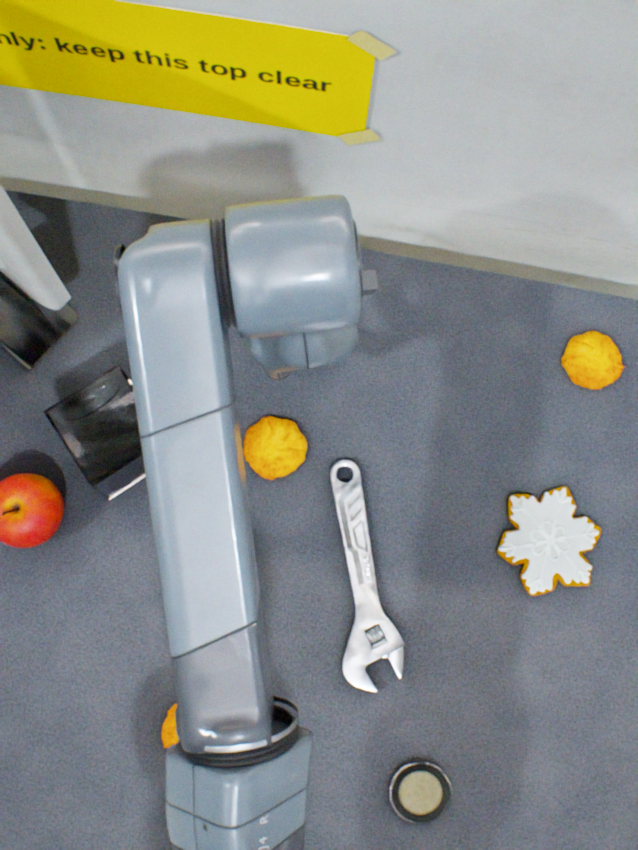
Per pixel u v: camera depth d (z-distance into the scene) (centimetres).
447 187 89.1
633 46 64.1
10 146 96.0
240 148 88.8
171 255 52.8
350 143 83.5
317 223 52.6
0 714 81.9
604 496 88.1
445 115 77.2
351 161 87.6
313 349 66.6
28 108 87.7
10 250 68.8
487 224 95.0
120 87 80.8
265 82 76.4
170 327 53.2
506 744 82.5
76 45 75.4
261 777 55.6
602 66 67.0
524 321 92.0
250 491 87.3
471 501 87.7
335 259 52.4
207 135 87.4
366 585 84.7
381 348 91.0
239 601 55.1
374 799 81.1
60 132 91.4
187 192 100.0
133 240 93.0
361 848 80.0
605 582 86.2
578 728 83.0
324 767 81.6
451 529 87.0
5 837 79.3
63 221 93.3
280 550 86.1
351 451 88.5
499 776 81.8
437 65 70.7
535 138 78.0
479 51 68.1
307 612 84.9
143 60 76.1
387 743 82.3
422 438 89.0
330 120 80.4
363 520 86.2
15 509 80.3
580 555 86.1
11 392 88.9
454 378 90.5
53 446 87.8
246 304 53.0
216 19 69.2
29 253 70.5
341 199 54.0
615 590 86.0
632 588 86.1
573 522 86.7
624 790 81.7
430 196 91.4
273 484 87.5
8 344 89.8
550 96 71.8
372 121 80.2
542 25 63.9
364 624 83.5
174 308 53.1
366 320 91.6
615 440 89.4
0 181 104.9
